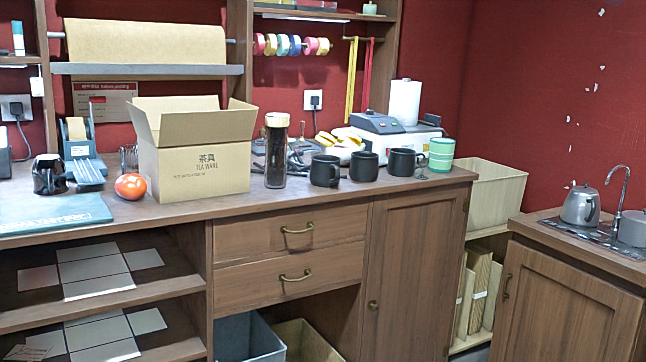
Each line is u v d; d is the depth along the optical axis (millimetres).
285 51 1873
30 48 1585
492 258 2354
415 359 1895
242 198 1385
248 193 1429
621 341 1562
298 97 2118
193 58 1707
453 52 2494
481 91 2483
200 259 1370
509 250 1896
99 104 1726
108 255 1474
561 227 1780
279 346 1624
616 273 1544
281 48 1873
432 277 1820
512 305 1909
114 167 1612
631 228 1631
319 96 2153
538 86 2210
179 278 1368
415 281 1779
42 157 1333
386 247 1661
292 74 2075
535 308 1831
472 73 2521
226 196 1394
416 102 1856
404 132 1785
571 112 2090
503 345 1966
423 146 1850
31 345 1377
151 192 1361
